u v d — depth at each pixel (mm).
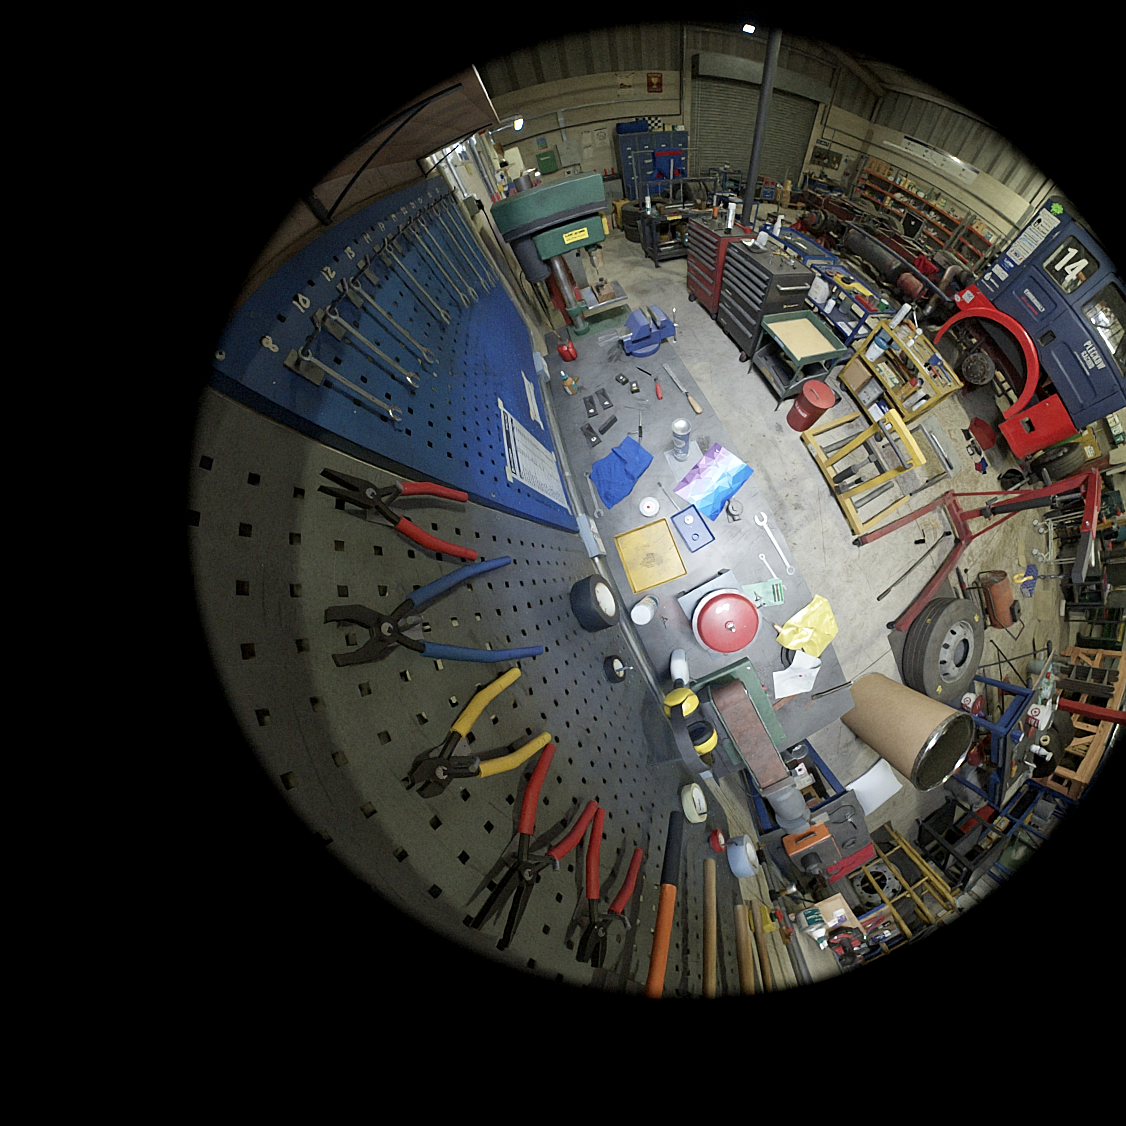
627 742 370
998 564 1786
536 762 179
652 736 476
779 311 1632
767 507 1007
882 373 1654
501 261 821
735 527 989
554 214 621
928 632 1439
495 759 125
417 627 145
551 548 558
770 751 585
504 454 449
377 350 143
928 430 1580
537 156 1736
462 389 344
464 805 82
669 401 1119
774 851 594
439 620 175
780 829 641
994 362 1627
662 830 251
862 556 1841
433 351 268
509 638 289
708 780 656
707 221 1525
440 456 257
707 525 960
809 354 1550
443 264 291
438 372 278
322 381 86
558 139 1586
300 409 67
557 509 639
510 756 139
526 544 414
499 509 394
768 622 904
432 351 265
